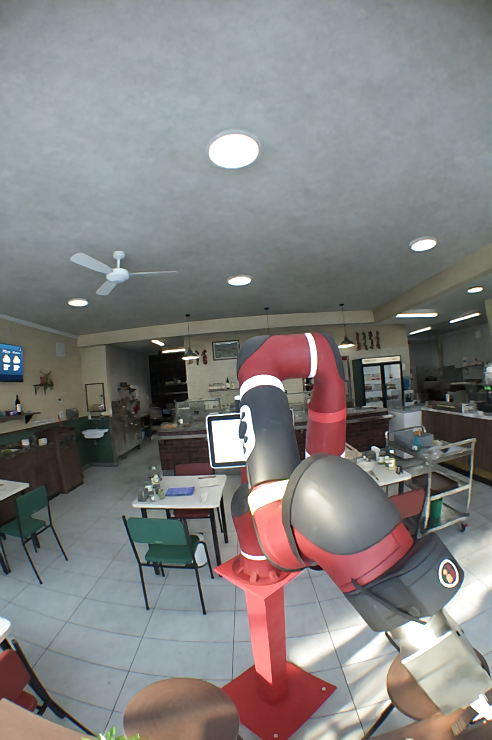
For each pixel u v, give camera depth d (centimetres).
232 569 79.0
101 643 107.2
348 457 263.9
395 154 119.1
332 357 59.5
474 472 279.2
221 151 119.0
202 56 62.4
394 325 731.8
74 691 64.3
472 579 124.7
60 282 259.4
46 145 87.9
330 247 254.2
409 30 40.5
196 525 288.1
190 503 192.3
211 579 188.8
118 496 373.7
